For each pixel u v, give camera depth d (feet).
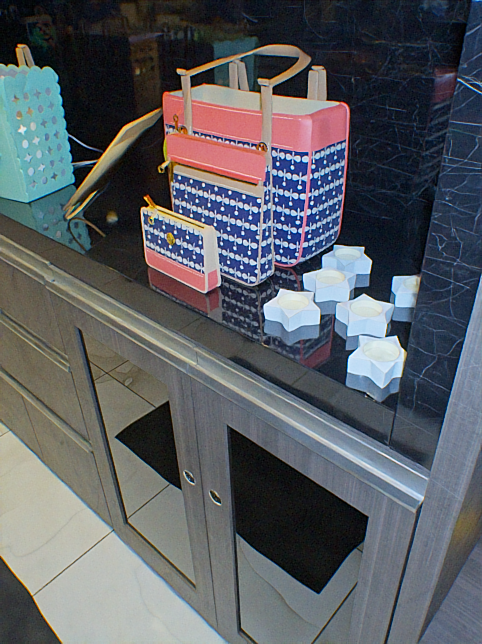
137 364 2.885
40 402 4.640
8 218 3.369
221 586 3.472
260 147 2.459
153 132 4.121
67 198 3.608
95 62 4.237
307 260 2.726
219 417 2.521
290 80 3.073
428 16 2.425
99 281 2.877
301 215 2.475
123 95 4.176
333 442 2.092
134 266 2.736
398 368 1.910
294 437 2.140
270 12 2.970
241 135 2.507
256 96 2.761
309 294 2.298
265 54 2.819
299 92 3.066
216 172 2.386
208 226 2.360
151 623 4.287
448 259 1.410
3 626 4.295
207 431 2.666
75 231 3.137
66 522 5.108
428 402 1.669
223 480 2.781
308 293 2.306
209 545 3.306
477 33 1.136
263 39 3.077
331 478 2.116
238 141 2.533
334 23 2.744
